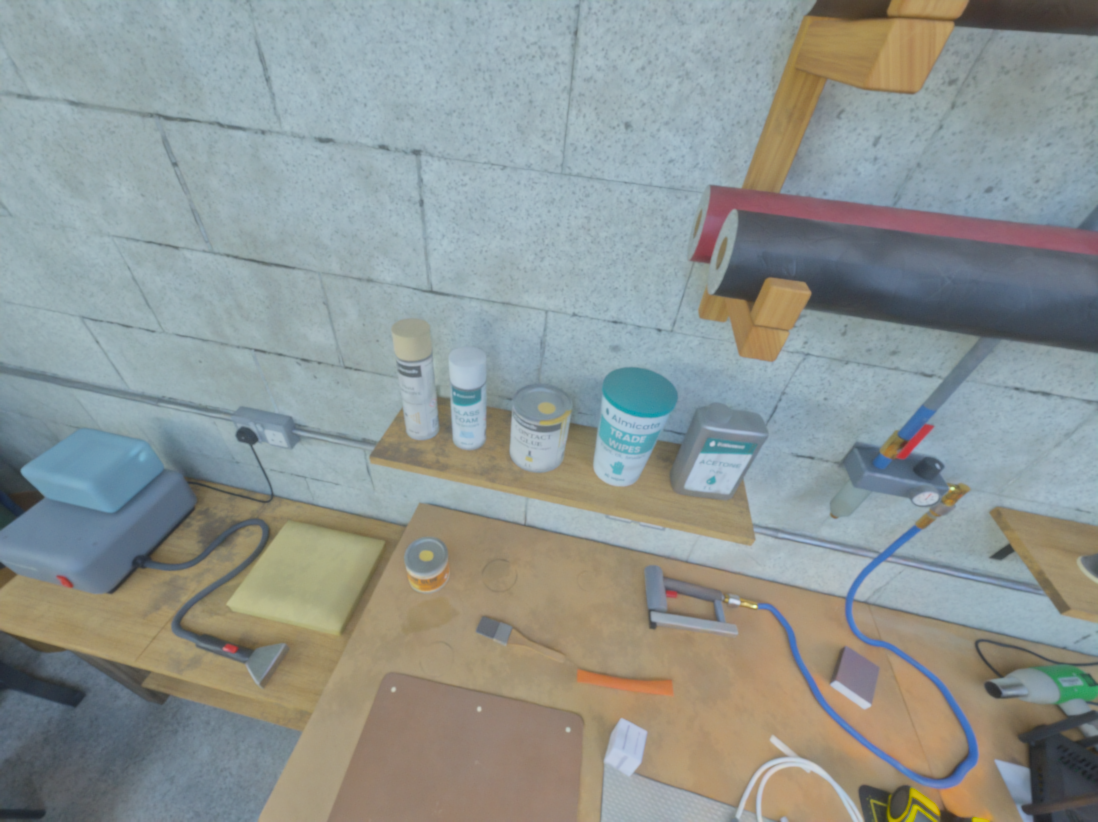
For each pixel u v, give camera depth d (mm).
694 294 740
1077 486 820
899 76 330
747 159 608
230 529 1302
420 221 757
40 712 1576
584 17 551
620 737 808
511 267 776
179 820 1398
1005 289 430
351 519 1375
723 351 794
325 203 772
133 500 1175
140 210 860
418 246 787
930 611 1130
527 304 816
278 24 622
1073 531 845
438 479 1208
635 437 742
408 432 897
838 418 833
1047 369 702
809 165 598
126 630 1100
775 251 452
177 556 1248
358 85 648
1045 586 767
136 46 679
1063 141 535
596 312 797
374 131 683
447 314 865
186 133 746
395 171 713
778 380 808
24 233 958
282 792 793
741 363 802
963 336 696
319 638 1115
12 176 873
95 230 913
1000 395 744
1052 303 427
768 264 456
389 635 998
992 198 582
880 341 727
